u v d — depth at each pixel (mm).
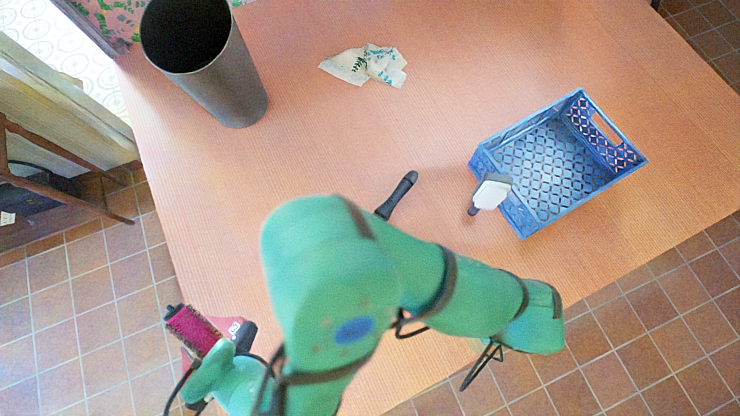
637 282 1757
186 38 876
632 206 925
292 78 1058
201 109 1023
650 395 1593
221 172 958
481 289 354
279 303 214
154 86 1049
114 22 1020
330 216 241
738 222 1858
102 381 1613
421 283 335
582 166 954
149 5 767
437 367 800
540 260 879
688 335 1676
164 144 986
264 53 1089
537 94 1039
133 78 1059
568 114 1017
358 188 942
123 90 1045
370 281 209
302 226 235
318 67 1072
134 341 1669
